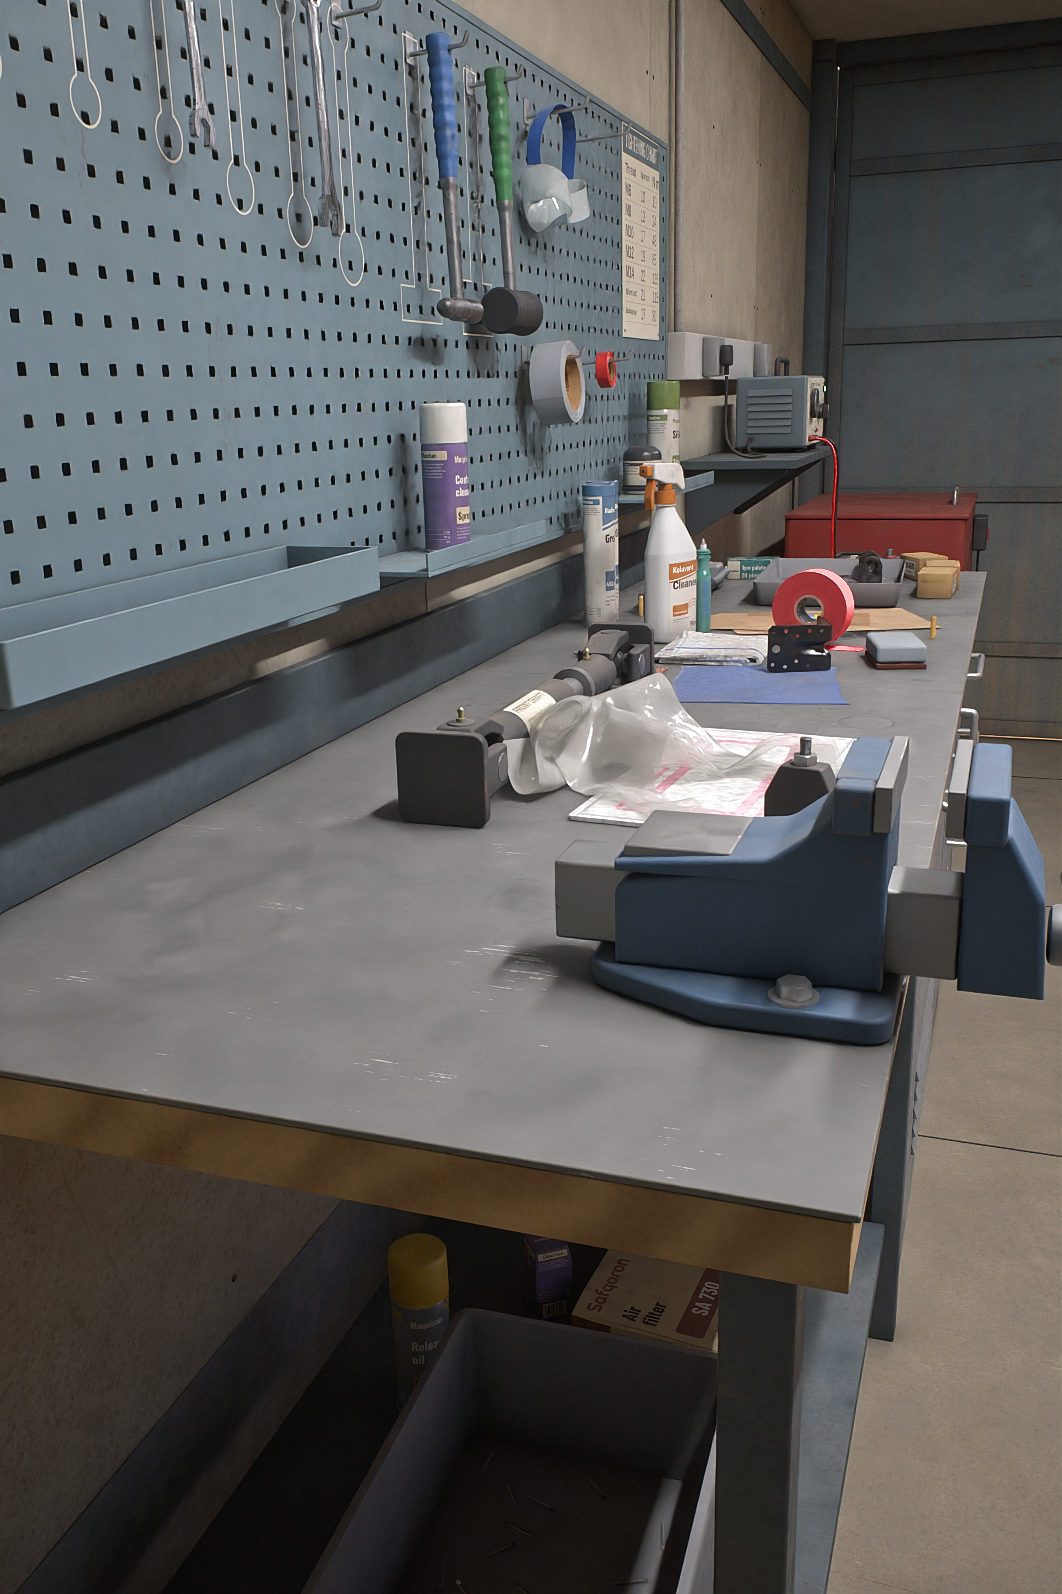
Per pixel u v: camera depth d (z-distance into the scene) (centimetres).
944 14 420.8
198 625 107.1
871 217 466.4
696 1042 81.3
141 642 100.1
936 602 241.8
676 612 208.7
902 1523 157.1
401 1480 125.8
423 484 163.0
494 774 124.1
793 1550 75.2
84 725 116.5
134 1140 78.4
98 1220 123.6
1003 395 468.1
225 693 134.8
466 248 179.8
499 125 175.3
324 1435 147.8
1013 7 415.3
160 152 115.9
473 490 196.3
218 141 123.9
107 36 108.3
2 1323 112.1
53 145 103.3
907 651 184.9
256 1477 142.3
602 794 130.4
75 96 105.2
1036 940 79.1
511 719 135.2
